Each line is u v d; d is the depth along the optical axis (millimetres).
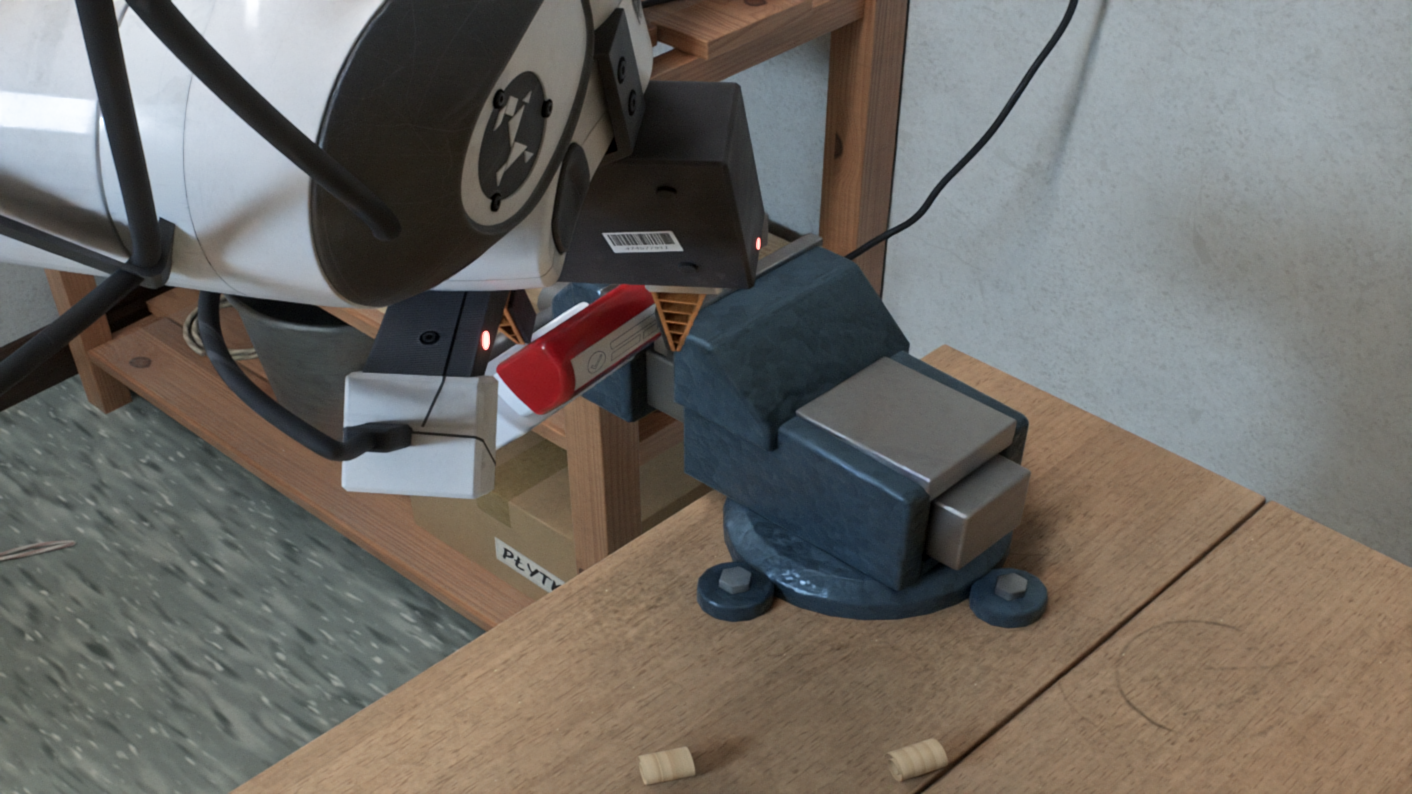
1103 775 743
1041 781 740
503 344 889
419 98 350
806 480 798
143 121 349
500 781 741
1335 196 1203
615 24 459
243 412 2014
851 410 795
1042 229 1413
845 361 815
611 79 463
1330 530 861
